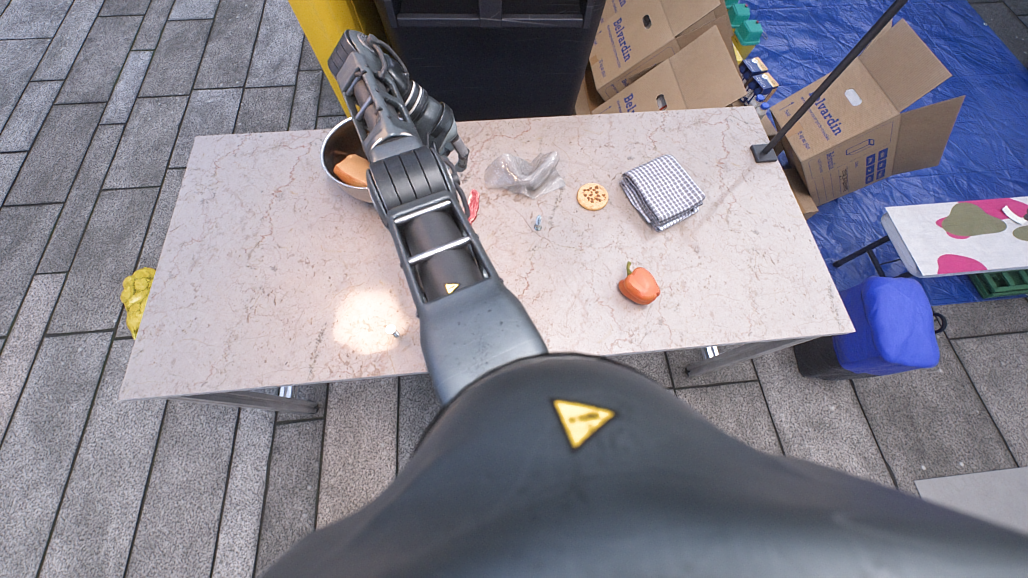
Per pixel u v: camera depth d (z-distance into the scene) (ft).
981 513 4.729
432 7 3.428
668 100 4.737
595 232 3.193
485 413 0.373
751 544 0.231
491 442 0.336
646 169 3.185
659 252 3.134
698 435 0.345
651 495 0.263
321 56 3.629
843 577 0.220
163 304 2.860
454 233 1.178
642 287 2.766
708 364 4.777
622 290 2.902
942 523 0.259
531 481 0.287
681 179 3.143
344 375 2.690
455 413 0.412
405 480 0.373
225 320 2.824
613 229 3.209
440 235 1.143
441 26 3.267
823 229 6.299
